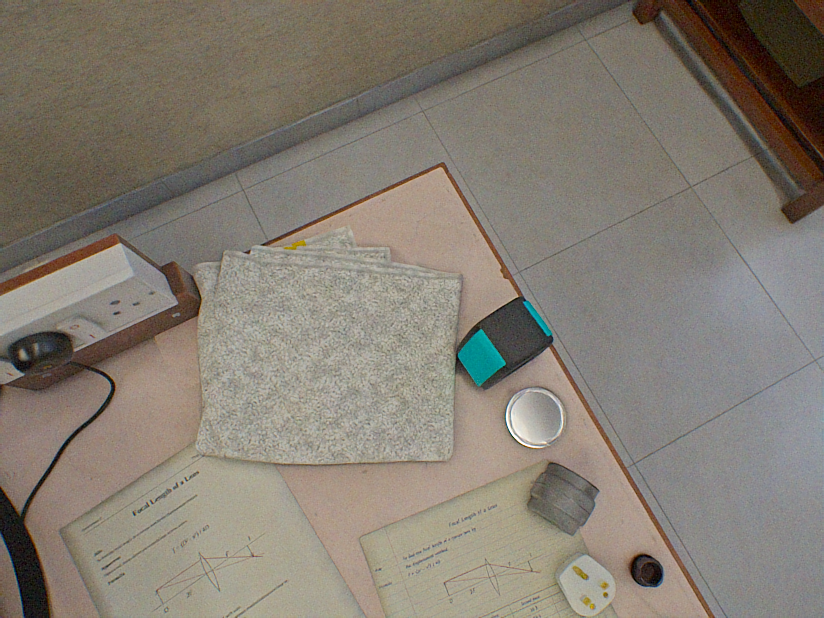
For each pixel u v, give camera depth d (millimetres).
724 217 1617
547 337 503
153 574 537
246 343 562
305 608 532
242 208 1598
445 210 646
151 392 584
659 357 1502
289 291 583
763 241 1598
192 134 1420
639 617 535
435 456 550
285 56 1334
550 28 1740
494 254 633
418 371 577
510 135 1678
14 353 458
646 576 543
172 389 586
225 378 546
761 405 1472
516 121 1691
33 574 518
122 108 1241
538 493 532
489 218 1603
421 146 1662
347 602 534
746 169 1660
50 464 561
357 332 579
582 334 1515
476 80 1728
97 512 552
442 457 552
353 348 574
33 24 985
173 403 582
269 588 536
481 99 1710
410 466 569
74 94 1151
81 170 1348
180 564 540
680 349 1509
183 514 552
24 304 448
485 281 624
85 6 1000
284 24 1247
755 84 1742
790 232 1607
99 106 1207
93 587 534
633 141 1679
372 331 581
